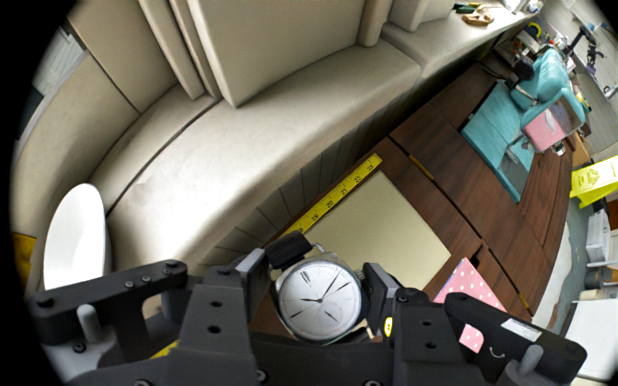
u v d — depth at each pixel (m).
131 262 0.082
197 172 0.100
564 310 1.011
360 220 0.288
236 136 0.108
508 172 0.339
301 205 0.497
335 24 0.106
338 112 0.118
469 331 0.257
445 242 0.292
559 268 1.075
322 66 0.127
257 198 0.114
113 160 0.095
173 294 0.052
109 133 0.089
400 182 0.309
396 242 0.285
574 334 0.750
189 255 0.094
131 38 0.059
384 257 0.278
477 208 0.313
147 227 0.089
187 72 0.090
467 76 0.410
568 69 0.647
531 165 0.364
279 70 0.111
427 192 0.309
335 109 0.118
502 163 0.343
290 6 0.075
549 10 0.937
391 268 0.275
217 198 0.098
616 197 1.306
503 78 0.401
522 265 0.296
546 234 0.324
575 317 0.856
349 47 0.136
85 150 0.075
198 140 0.105
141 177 0.095
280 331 0.240
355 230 0.284
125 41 0.057
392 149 0.322
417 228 0.293
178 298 0.053
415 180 0.312
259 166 0.105
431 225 0.297
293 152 0.110
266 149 0.107
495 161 0.341
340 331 0.084
